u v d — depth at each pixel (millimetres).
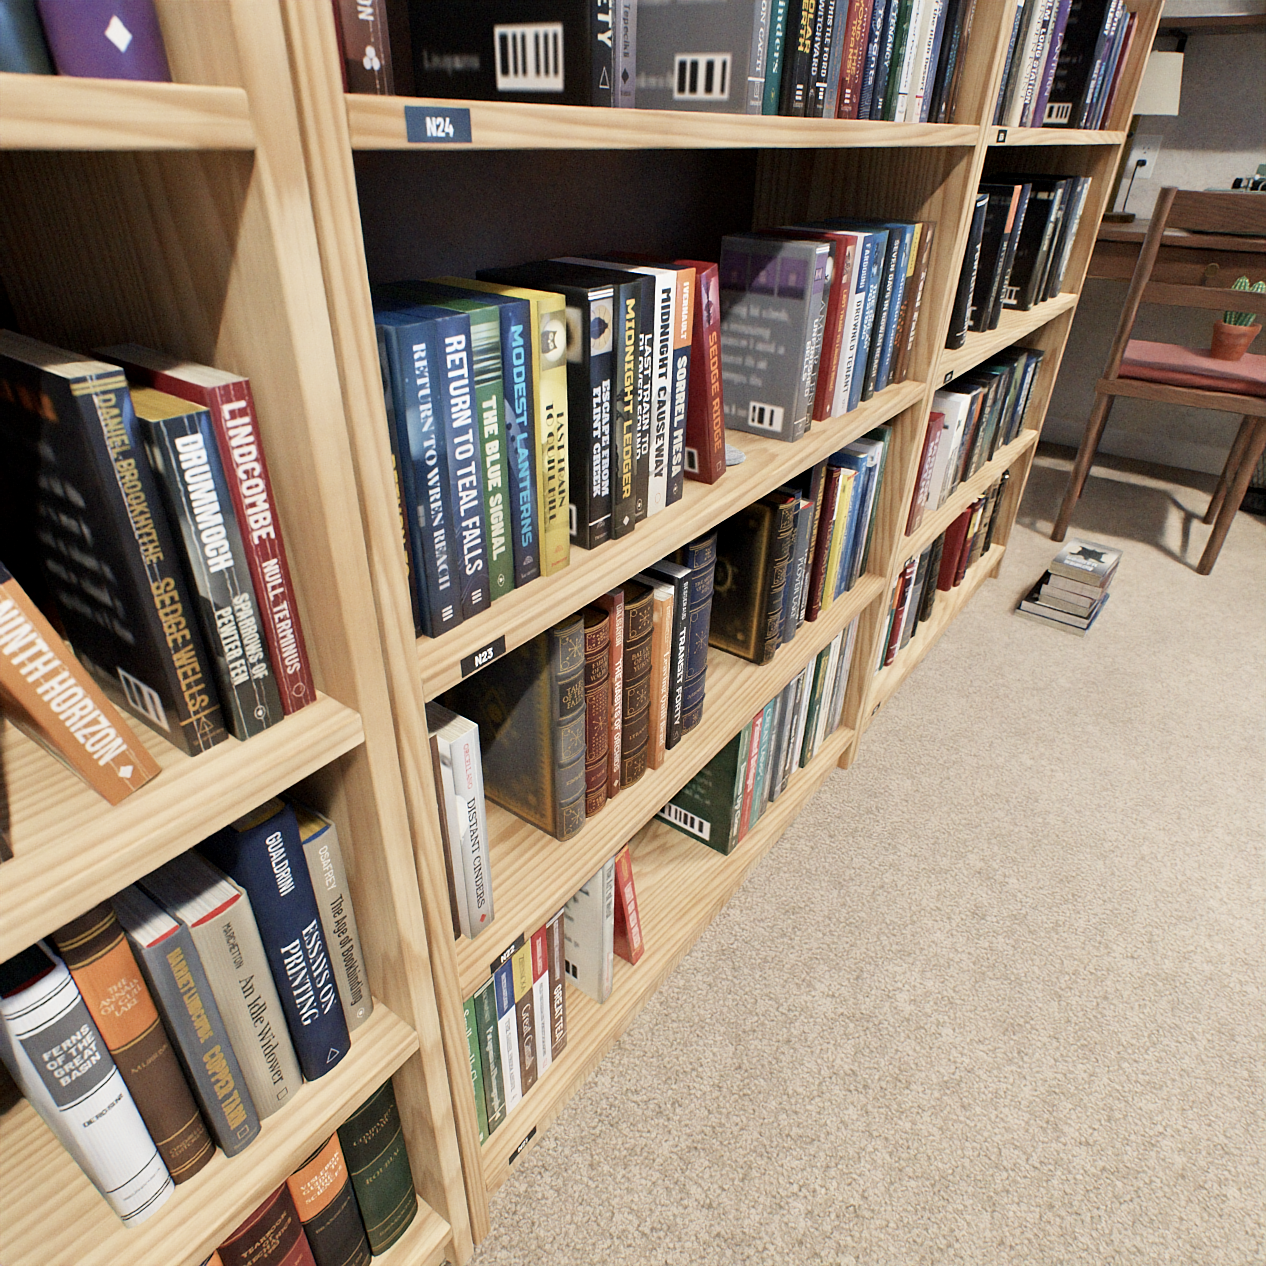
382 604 453
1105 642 1859
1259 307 1883
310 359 371
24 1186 523
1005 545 2060
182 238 379
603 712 760
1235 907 1228
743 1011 1059
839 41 709
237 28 306
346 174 357
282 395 384
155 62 317
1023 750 1524
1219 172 2507
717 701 979
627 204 939
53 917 358
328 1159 634
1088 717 1617
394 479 432
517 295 523
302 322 362
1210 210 1843
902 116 854
